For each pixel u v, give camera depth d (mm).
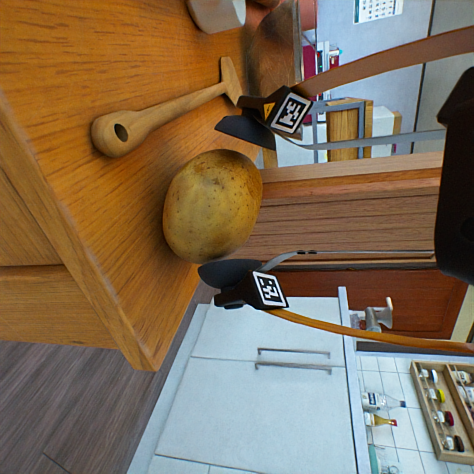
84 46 127
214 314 1534
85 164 125
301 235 770
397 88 4179
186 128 227
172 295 196
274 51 390
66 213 116
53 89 111
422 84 4050
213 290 1987
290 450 953
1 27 93
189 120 233
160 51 192
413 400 1541
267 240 815
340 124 1356
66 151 116
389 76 4115
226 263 158
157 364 175
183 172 164
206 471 949
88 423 885
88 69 129
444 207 74
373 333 103
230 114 350
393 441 1405
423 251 87
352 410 1008
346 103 1298
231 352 1317
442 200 75
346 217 665
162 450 1023
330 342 1267
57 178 111
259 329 1398
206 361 1300
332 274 2745
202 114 261
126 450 1049
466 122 72
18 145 101
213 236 160
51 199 112
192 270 229
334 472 884
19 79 98
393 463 1327
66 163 116
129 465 1062
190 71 239
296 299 1519
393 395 1579
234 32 384
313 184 593
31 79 102
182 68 224
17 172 108
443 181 75
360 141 109
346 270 2716
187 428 1070
